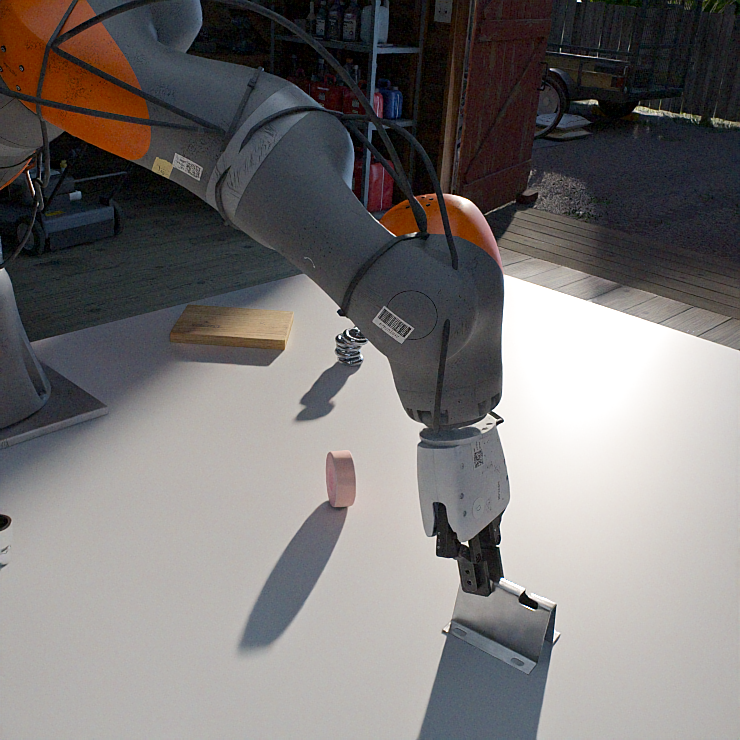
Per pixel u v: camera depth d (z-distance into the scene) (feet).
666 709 2.631
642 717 2.596
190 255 14.616
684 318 13.282
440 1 15.304
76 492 3.493
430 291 2.309
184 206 17.479
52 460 3.701
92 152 21.671
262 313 5.240
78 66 2.353
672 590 3.156
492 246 2.508
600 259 15.893
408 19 16.290
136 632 2.791
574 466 3.927
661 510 3.639
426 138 16.739
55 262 13.858
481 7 15.514
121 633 2.783
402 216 2.525
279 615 2.906
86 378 4.434
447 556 2.670
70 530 3.261
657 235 17.751
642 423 4.359
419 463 2.678
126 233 15.540
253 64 18.558
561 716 2.580
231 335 4.901
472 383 2.532
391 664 2.731
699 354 5.240
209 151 2.446
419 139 16.907
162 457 3.778
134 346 4.834
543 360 5.010
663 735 2.538
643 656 2.834
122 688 2.574
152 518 3.363
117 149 2.527
